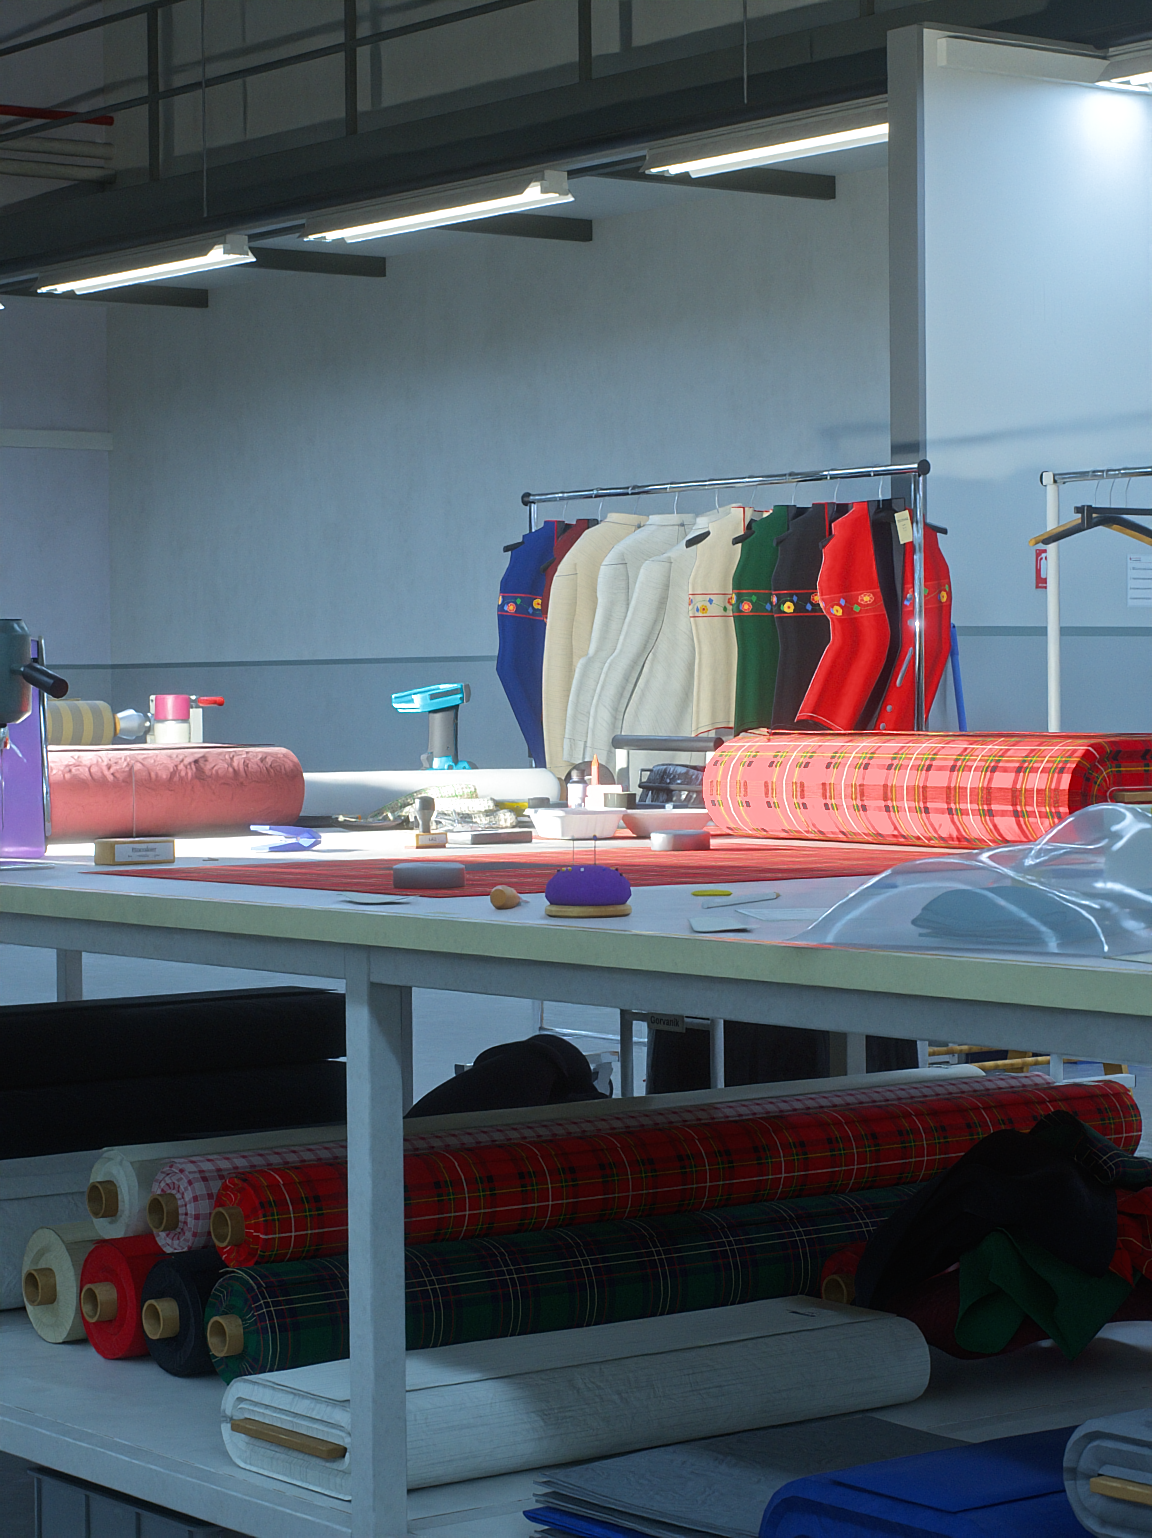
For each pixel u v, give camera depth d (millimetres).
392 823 5264
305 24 19038
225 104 19692
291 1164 4353
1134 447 10850
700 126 12177
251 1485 3634
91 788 4931
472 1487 3613
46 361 20545
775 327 16052
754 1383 3823
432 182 13442
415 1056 10820
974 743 4422
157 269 15292
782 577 8213
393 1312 3411
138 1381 4187
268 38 19330
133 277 15586
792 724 8258
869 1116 4735
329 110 18875
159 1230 4273
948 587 8315
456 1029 11670
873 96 11520
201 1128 6151
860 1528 2946
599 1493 3295
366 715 18729
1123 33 10597
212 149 19811
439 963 3294
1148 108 10866
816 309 15829
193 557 20070
